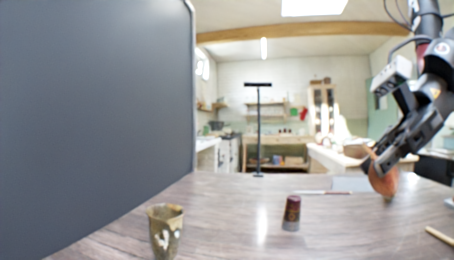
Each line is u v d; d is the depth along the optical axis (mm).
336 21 2410
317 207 552
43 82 372
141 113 719
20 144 321
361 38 2753
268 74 4526
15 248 275
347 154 1286
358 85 3530
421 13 217
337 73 3781
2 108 291
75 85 451
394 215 336
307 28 2628
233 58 4714
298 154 4103
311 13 2379
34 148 348
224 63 5021
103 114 540
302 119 4072
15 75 314
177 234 359
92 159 494
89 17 486
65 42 420
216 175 1119
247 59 4731
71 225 409
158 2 860
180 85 1078
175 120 1003
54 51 394
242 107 4763
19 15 311
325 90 3642
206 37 3359
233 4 2444
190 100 1226
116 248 410
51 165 381
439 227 175
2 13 278
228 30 3195
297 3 2469
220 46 3988
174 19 1030
